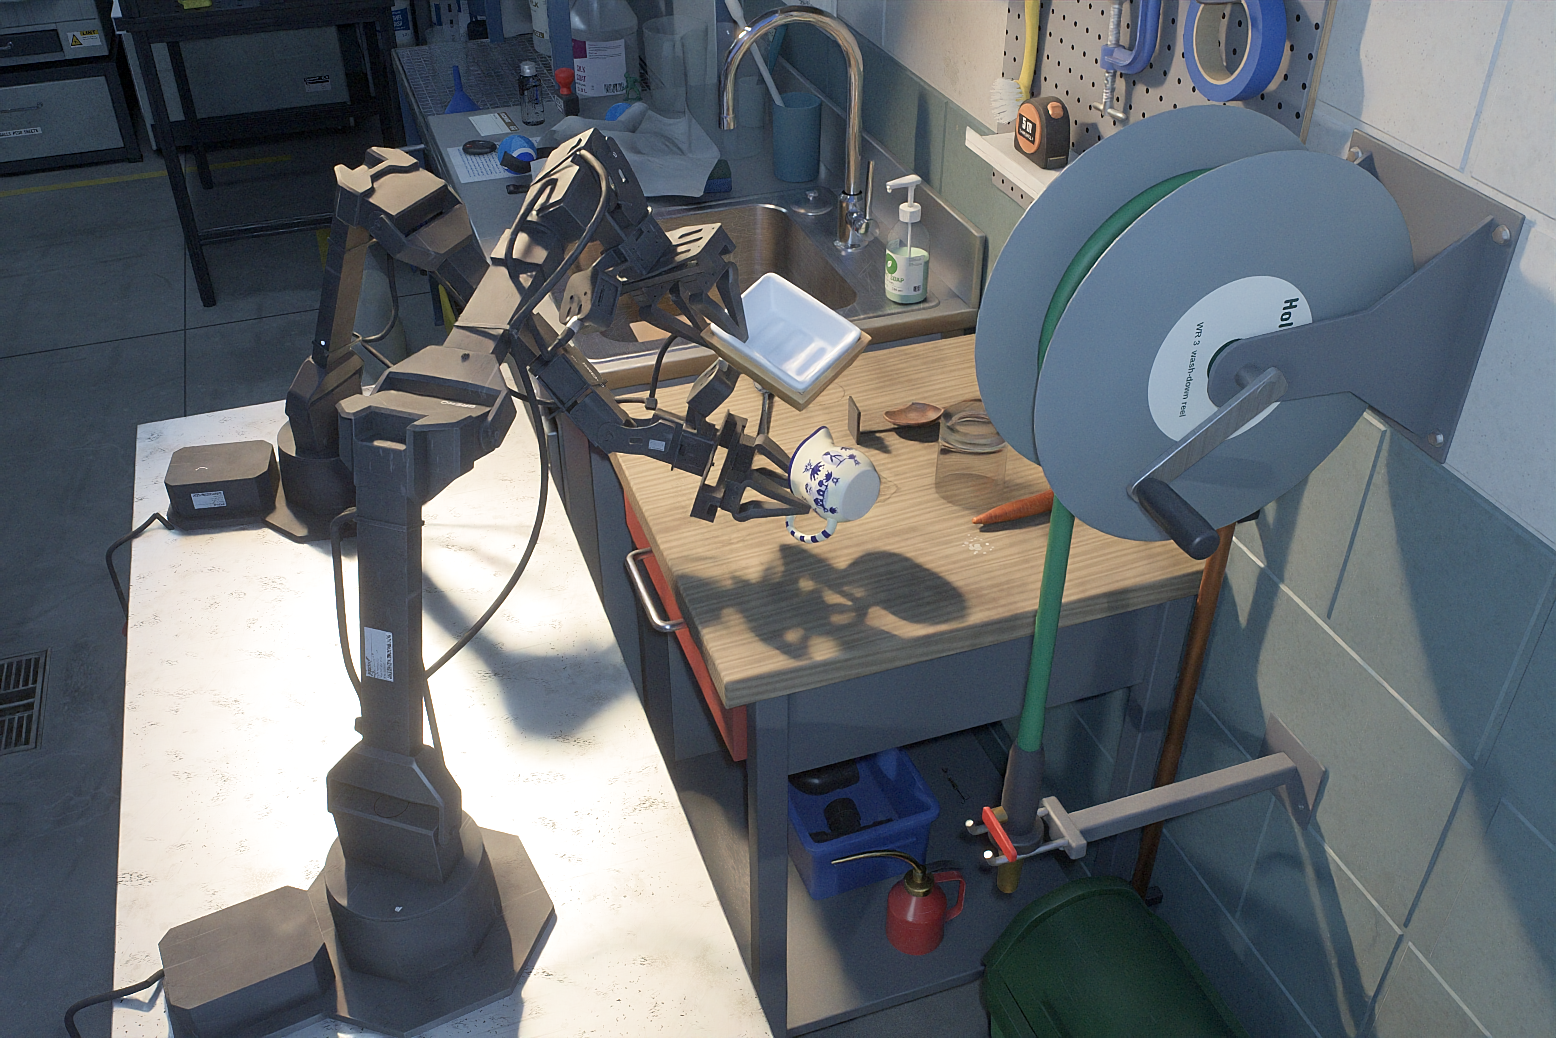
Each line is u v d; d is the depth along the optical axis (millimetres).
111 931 2120
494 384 1002
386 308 3363
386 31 3590
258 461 1593
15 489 3104
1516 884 1151
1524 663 1099
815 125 2227
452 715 1329
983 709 1506
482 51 3320
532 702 1344
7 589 2809
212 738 1303
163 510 1606
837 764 2038
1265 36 1158
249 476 1567
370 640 997
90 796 2348
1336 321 1036
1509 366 1052
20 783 2372
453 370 1013
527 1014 1061
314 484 1561
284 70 4717
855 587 1437
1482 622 1131
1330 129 1187
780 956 1612
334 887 1057
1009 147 1558
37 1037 1968
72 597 2789
